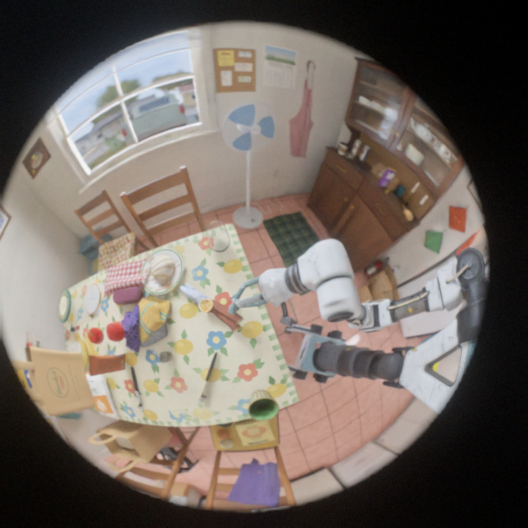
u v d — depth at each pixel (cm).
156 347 44.3
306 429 70.5
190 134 83.4
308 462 44.5
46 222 54.5
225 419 33.2
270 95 62.3
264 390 37.3
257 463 30.2
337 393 84.2
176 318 49.0
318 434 64.8
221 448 40.7
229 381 39.9
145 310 45.8
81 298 50.9
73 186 62.9
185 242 61.8
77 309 48.2
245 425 46.8
